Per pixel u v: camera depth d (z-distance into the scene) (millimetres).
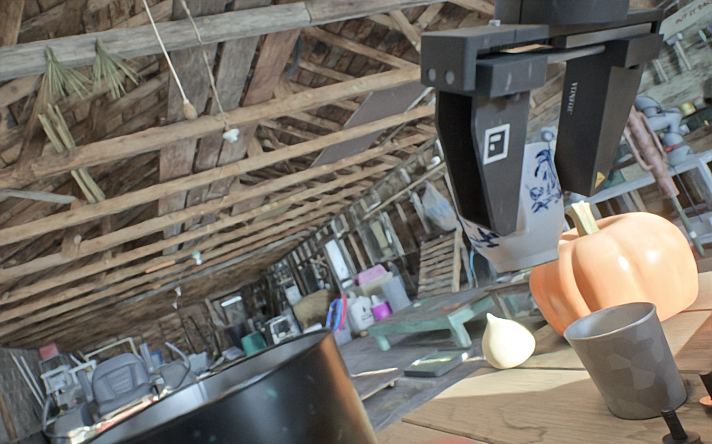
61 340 12247
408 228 8917
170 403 223
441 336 5082
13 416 8060
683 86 4235
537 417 511
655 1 4304
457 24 5260
